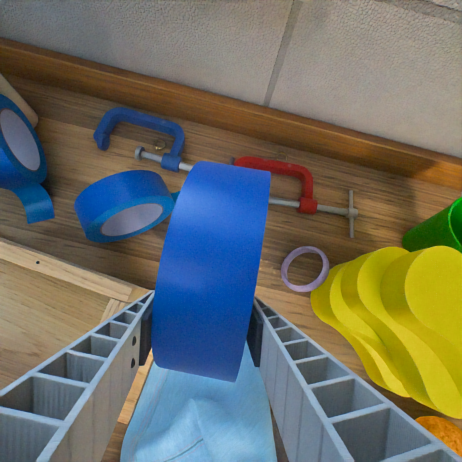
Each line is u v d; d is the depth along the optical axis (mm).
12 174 320
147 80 388
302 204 399
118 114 417
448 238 329
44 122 418
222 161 432
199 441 303
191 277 96
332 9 261
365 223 428
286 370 69
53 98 431
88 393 51
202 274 96
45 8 328
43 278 343
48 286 341
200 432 307
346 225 423
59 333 328
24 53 382
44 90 434
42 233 372
